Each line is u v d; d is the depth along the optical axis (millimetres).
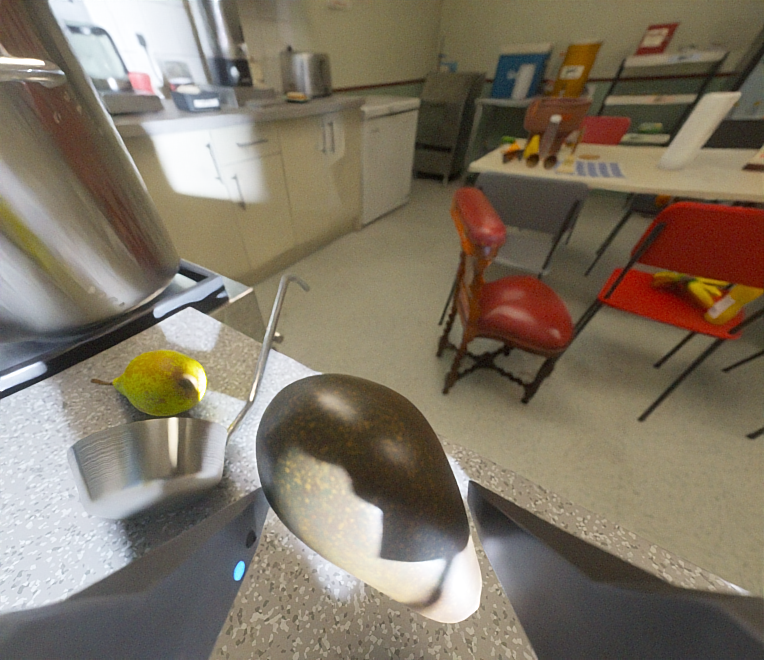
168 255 387
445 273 2291
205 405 271
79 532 199
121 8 1500
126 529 200
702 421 1383
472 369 1435
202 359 311
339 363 1608
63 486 220
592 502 1121
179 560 72
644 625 53
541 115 1616
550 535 79
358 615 171
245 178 1684
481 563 189
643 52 2715
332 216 2410
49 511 208
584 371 1593
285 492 90
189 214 1521
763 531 1078
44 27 256
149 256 353
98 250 303
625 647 57
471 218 891
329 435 85
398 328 1819
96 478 157
